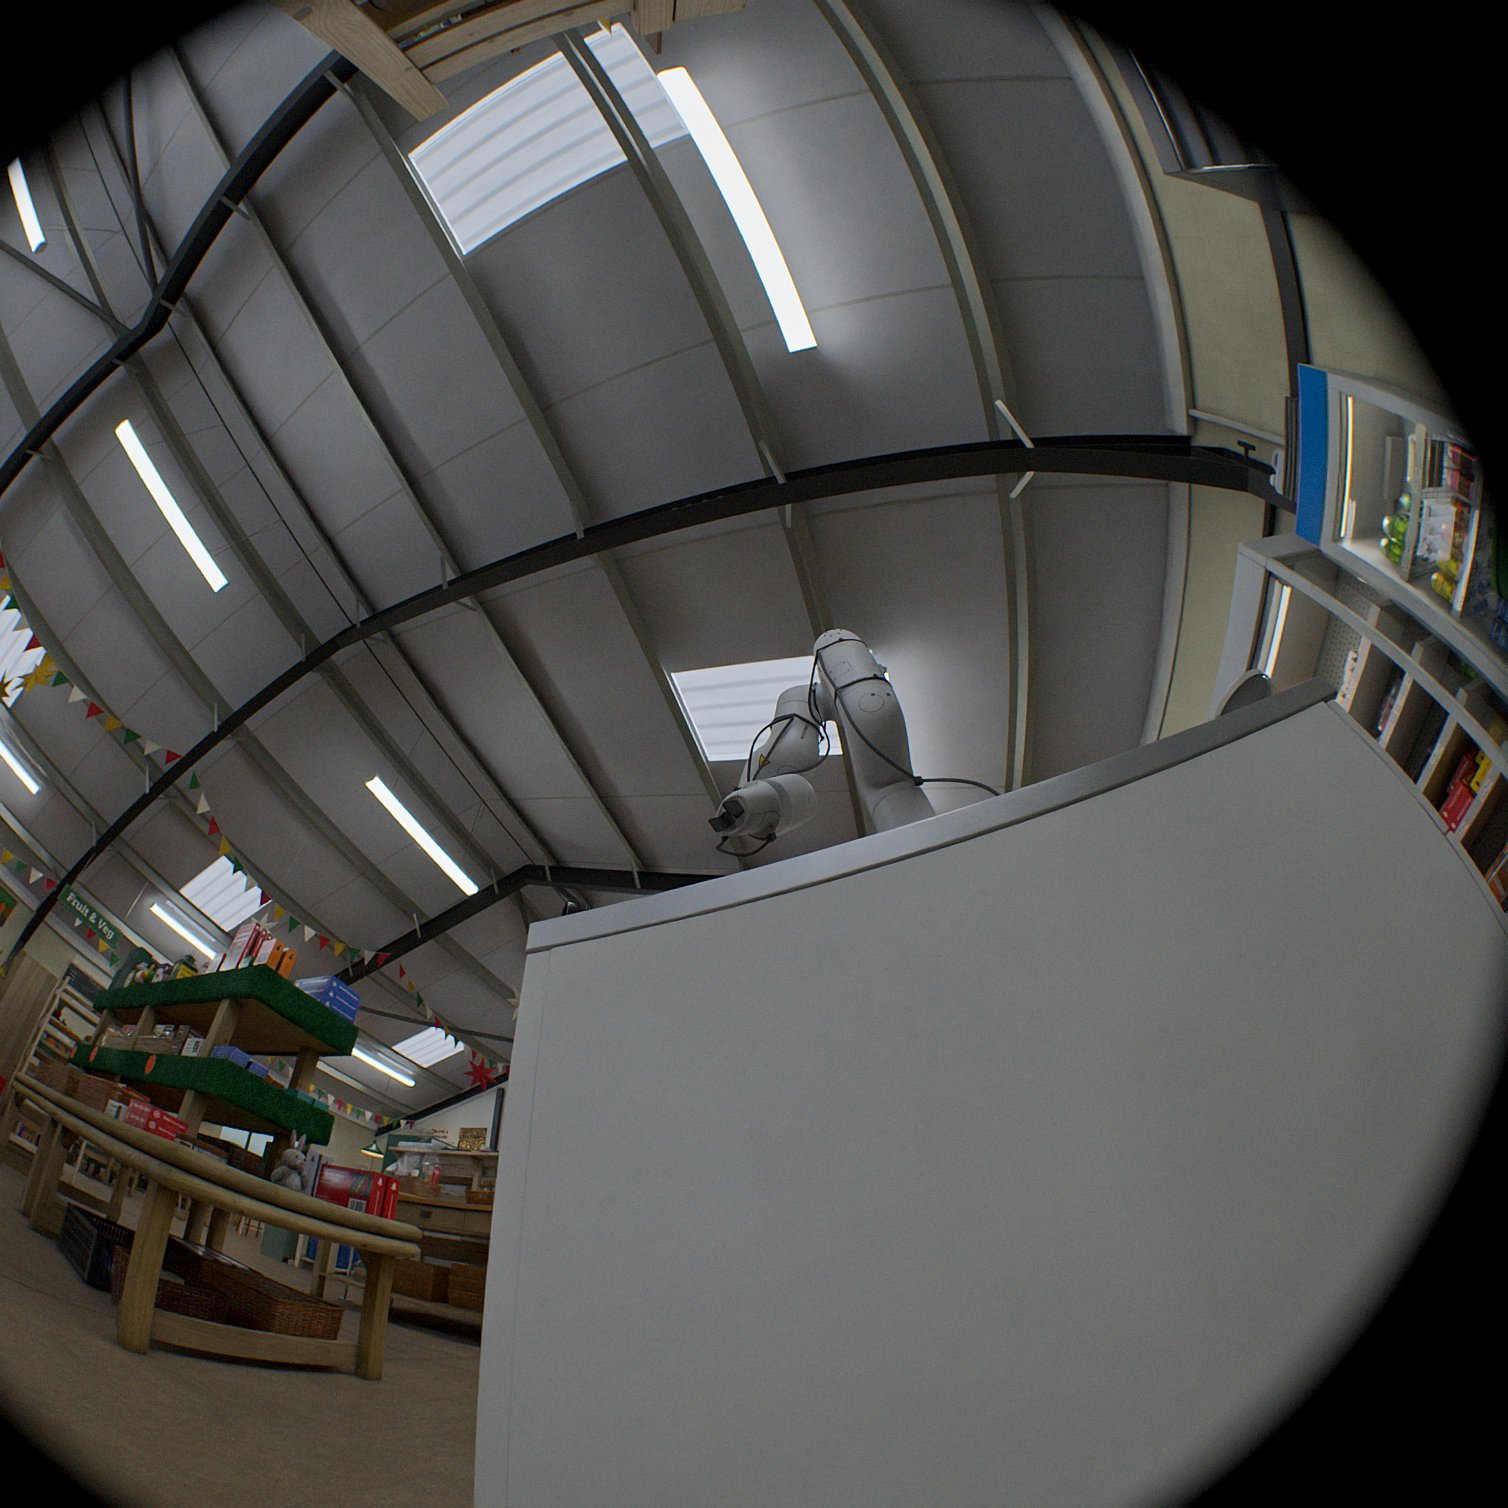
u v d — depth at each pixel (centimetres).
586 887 671.2
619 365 262.1
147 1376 38.9
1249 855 26.5
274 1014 174.1
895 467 228.0
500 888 731.7
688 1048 38.3
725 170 145.7
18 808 421.3
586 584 393.7
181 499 372.5
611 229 195.9
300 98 95.9
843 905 41.9
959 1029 31.0
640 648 422.9
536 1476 16.1
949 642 324.0
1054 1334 14.5
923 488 259.4
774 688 417.2
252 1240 444.7
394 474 363.3
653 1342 22.9
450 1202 261.5
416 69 26.0
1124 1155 19.9
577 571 387.0
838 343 215.8
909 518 276.1
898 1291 20.8
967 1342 16.7
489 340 264.7
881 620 333.1
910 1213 24.0
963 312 176.3
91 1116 108.1
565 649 449.4
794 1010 37.3
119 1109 114.4
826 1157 28.8
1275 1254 9.2
